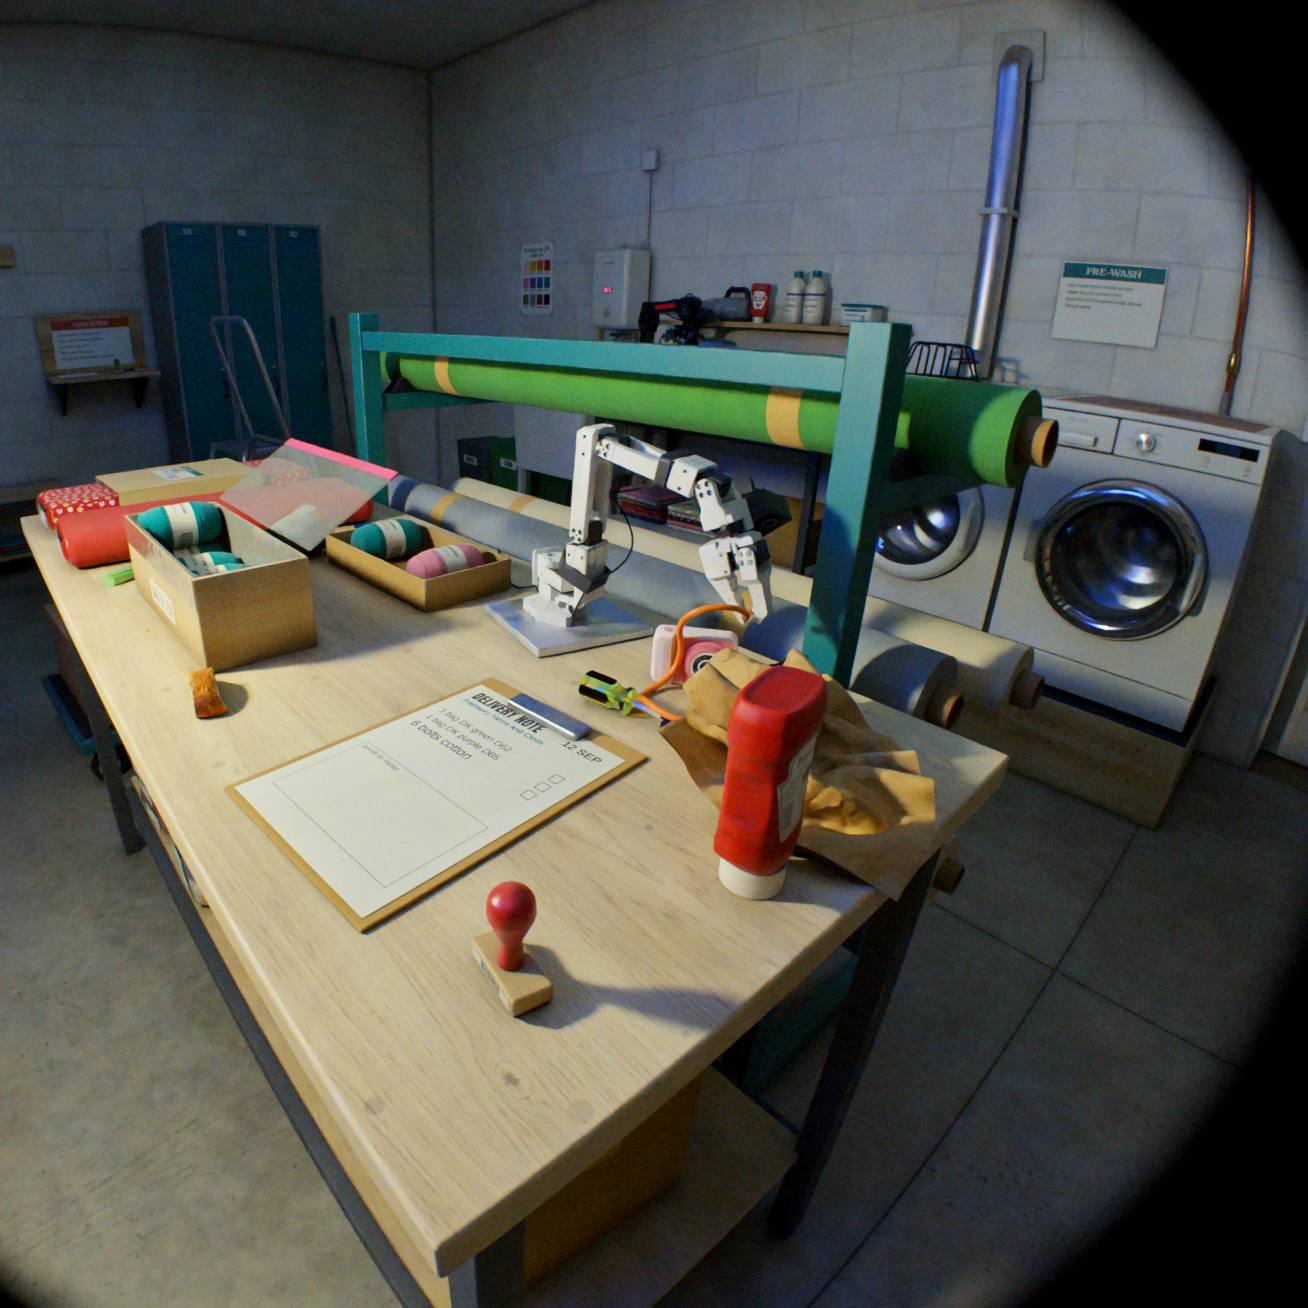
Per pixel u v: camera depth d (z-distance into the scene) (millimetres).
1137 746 1932
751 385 1025
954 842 1201
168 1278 956
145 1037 1363
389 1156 359
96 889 1736
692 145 3318
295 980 464
